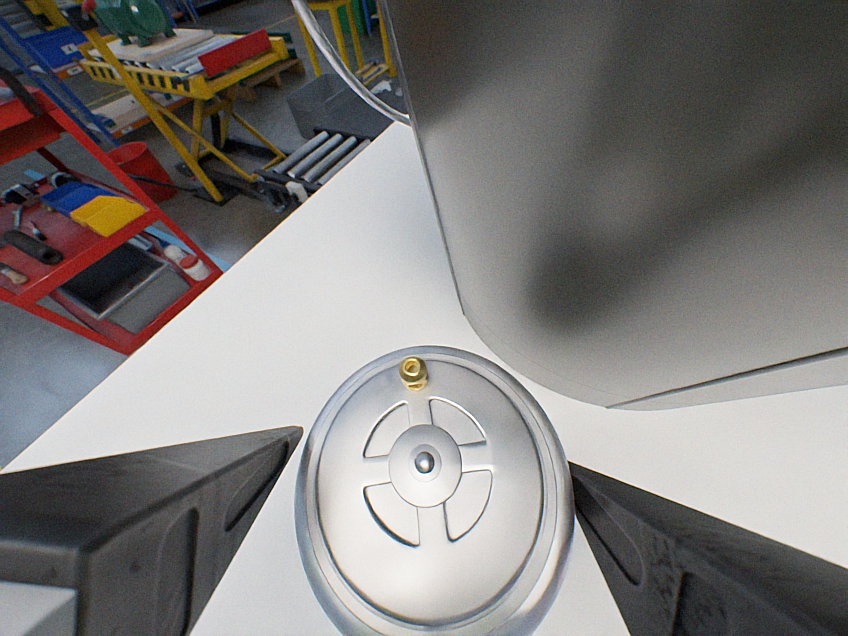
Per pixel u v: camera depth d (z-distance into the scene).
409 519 0.069
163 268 1.156
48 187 1.251
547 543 0.064
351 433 0.078
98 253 0.959
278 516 0.171
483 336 0.206
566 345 0.127
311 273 0.281
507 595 0.059
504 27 0.052
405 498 0.068
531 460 0.070
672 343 0.090
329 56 0.131
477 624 0.058
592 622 0.135
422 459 0.071
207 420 0.209
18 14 4.448
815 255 0.051
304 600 0.149
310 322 0.248
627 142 0.051
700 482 0.160
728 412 0.177
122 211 1.000
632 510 0.058
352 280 0.270
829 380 0.090
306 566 0.069
